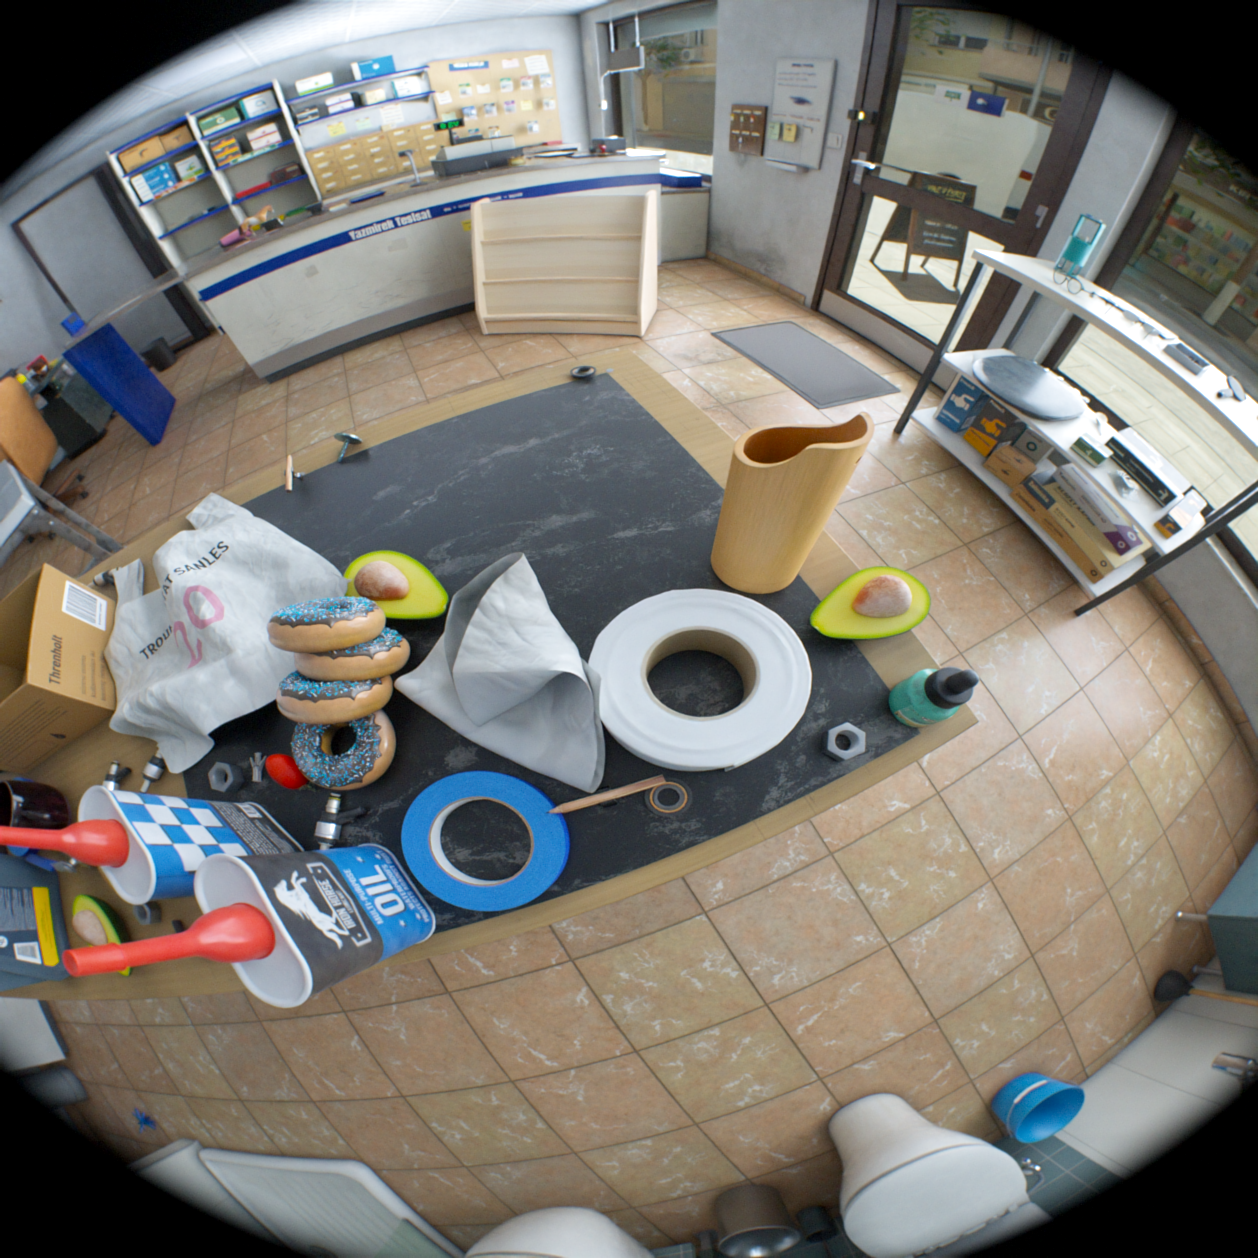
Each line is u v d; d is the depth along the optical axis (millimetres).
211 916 153
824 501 301
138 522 1668
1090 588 1229
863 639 388
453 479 513
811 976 903
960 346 1591
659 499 488
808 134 1253
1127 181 498
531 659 338
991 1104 615
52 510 1714
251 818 322
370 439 560
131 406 1698
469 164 1478
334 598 383
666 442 528
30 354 1747
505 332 2095
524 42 1333
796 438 328
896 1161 377
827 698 390
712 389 1815
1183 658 1216
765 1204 466
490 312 2017
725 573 426
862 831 1069
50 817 279
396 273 1831
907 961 897
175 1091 577
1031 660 1251
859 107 952
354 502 506
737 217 2095
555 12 1050
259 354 1872
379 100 1443
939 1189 281
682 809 347
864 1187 339
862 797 1108
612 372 600
